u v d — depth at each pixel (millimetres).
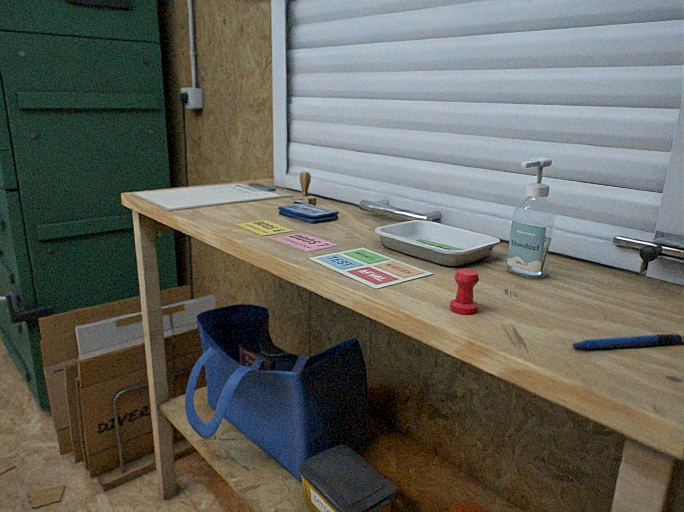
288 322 1682
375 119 1150
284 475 1196
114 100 1791
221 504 1534
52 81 1670
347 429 1233
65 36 1668
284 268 806
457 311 622
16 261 1728
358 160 1199
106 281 1932
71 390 1547
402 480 1189
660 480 456
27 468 1660
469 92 971
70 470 1656
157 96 1882
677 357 529
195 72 1836
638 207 771
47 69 1654
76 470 1656
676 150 712
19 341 1978
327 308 1512
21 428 1854
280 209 1101
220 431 1345
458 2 971
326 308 1515
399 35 1084
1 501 1525
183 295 2028
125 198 1281
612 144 795
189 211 1120
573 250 837
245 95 1639
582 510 1010
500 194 939
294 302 1635
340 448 1143
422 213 993
